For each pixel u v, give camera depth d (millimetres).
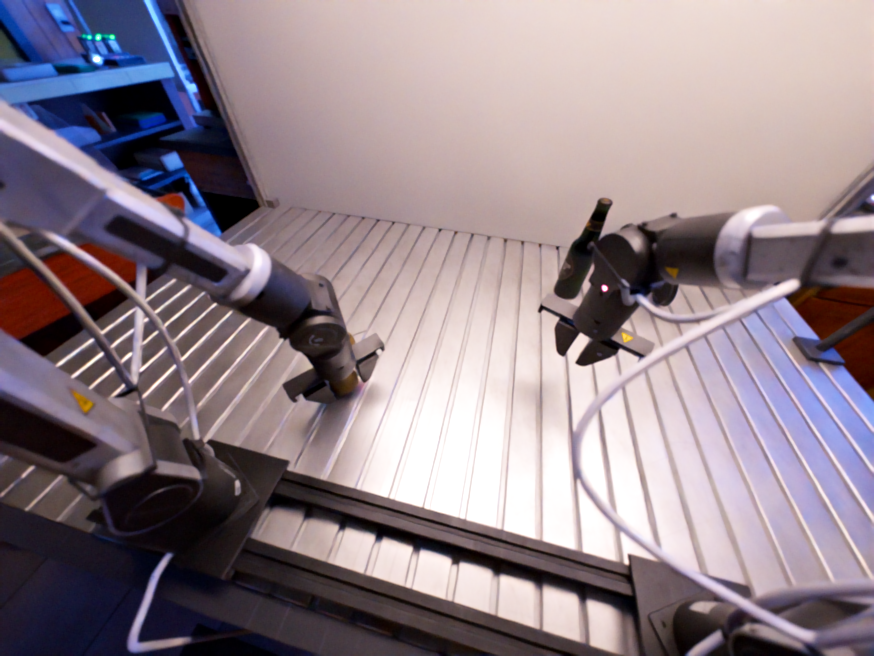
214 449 418
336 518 397
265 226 902
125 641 856
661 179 703
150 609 902
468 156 762
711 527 404
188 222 216
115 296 945
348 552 373
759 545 392
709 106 597
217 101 778
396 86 691
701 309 708
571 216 810
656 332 663
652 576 339
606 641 328
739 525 407
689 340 182
